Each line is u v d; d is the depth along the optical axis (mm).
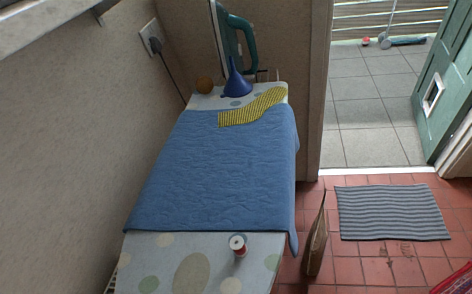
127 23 732
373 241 1357
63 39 527
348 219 1454
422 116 1838
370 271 1255
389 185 1580
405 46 2852
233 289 436
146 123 813
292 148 685
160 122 897
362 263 1285
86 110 580
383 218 1436
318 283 1242
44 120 483
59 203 509
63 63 526
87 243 574
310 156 1467
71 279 531
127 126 720
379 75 2491
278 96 832
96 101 610
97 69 616
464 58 1339
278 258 466
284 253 1363
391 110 2100
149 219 545
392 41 2823
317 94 1126
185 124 765
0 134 410
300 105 1194
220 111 806
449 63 1499
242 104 825
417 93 2008
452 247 1293
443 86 1562
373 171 1678
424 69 1906
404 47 2838
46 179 484
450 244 1304
